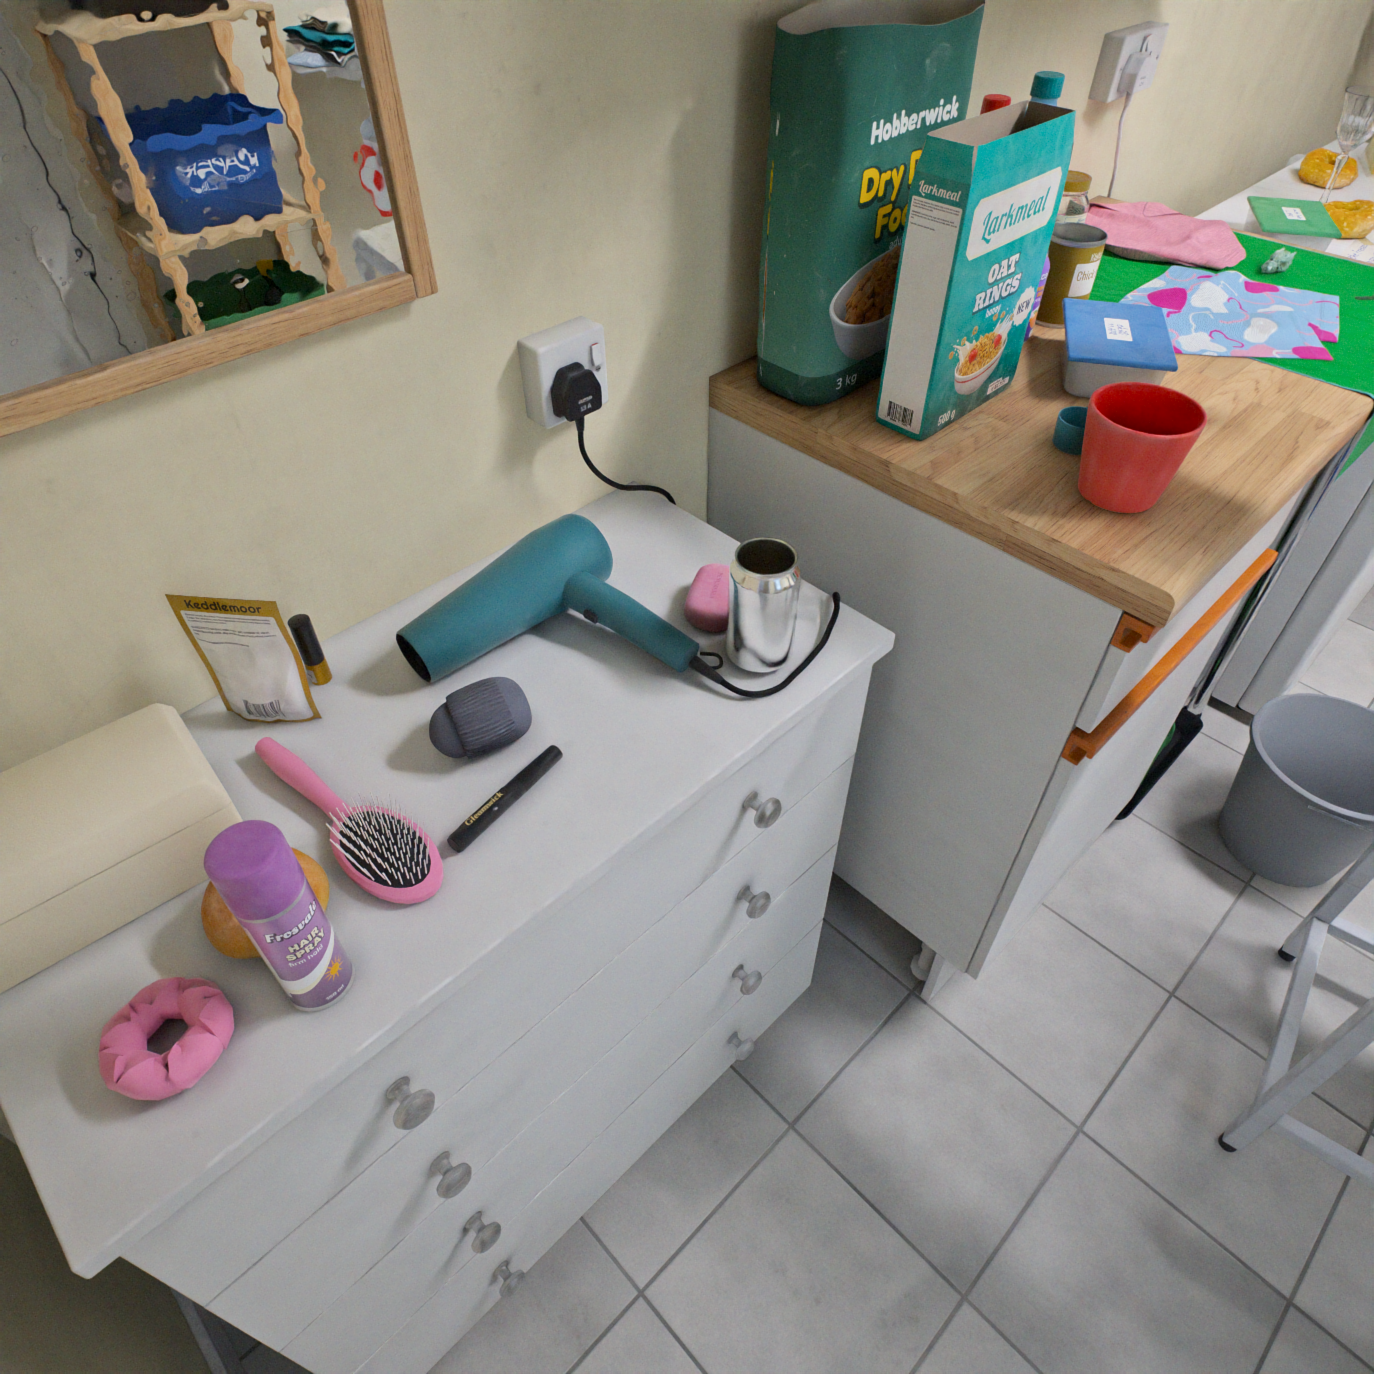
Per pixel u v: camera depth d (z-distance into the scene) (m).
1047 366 1.149
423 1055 0.715
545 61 0.780
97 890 0.659
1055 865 1.344
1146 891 1.658
